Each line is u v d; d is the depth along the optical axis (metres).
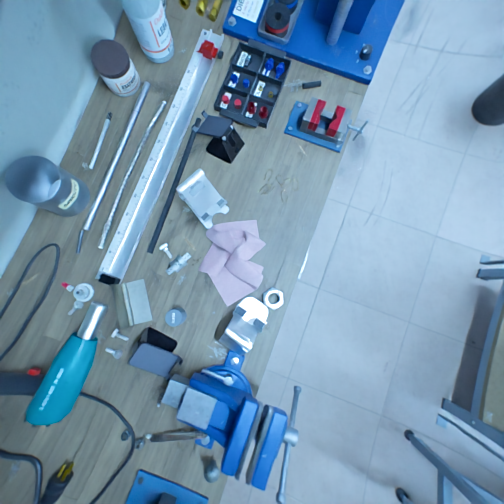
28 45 0.628
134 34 0.802
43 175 0.708
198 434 0.658
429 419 1.552
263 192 0.754
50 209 0.680
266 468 0.541
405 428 1.545
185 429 0.688
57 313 0.716
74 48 0.714
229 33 0.795
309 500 1.503
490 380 1.385
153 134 0.771
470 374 1.580
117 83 0.731
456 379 1.576
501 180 1.703
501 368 1.392
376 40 0.784
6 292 0.720
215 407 0.606
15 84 0.620
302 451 1.526
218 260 0.706
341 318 1.606
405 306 1.617
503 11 1.803
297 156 0.768
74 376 0.638
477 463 1.539
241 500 1.500
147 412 0.691
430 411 1.556
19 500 0.675
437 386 1.570
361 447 1.532
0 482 0.678
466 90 1.763
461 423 1.553
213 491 0.674
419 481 1.522
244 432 0.547
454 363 1.585
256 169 0.763
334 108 0.784
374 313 1.611
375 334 1.598
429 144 1.726
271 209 0.751
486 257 1.648
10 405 0.693
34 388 0.643
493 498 1.311
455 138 1.731
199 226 0.744
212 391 0.610
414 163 1.713
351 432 1.539
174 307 0.719
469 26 1.800
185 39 0.802
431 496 1.517
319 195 0.756
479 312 1.617
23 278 0.720
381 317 1.609
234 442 0.545
